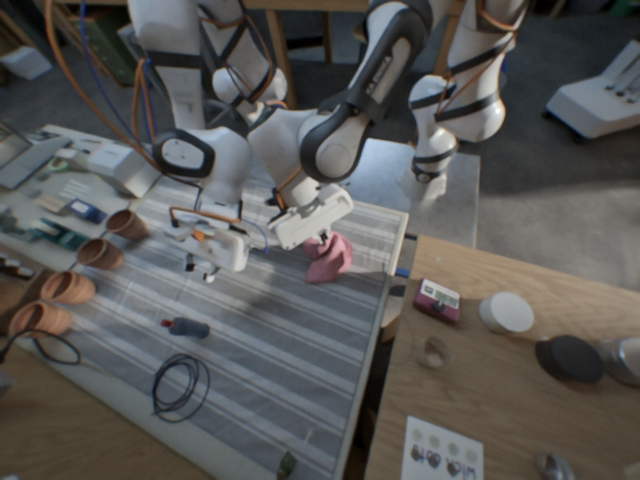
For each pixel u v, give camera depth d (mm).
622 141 1726
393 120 2089
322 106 403
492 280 474
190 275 699
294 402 521
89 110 2688
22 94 3051
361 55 1883
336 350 563
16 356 598
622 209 1467
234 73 711
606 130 1630
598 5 2574
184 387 556
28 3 3292
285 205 511
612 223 1429
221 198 473
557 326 423
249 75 723
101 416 514
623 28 2442
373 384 1149
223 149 461
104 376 586
